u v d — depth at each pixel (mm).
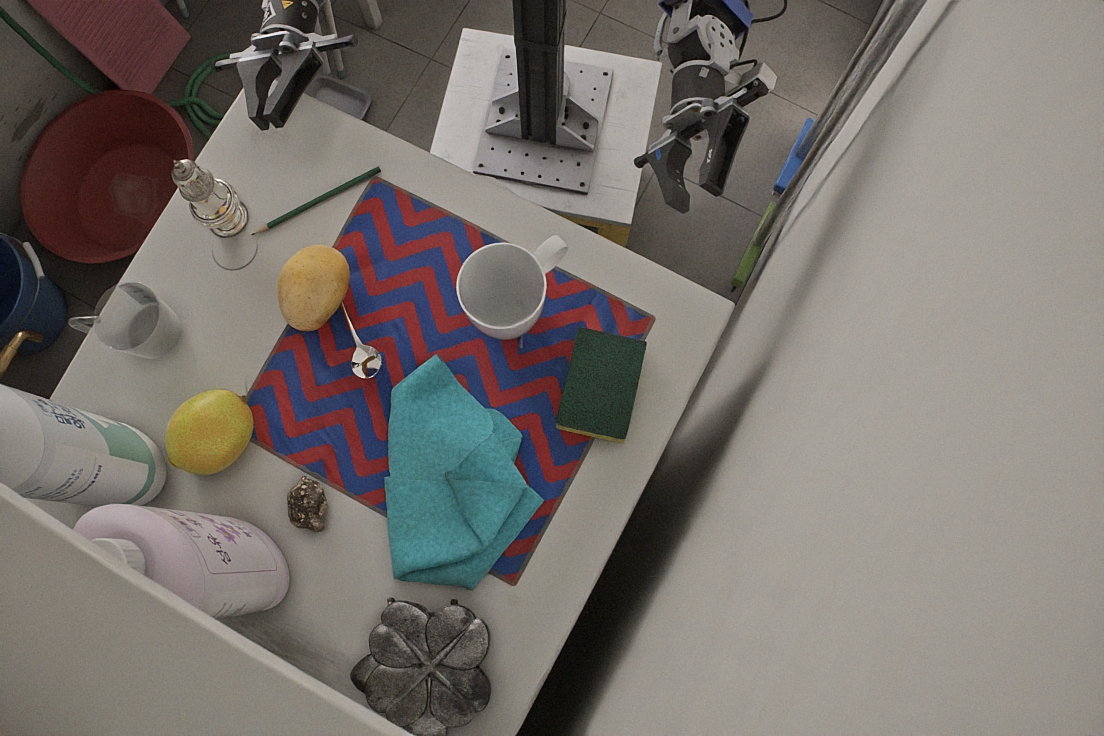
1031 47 467
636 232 1976
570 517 869
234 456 841
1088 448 219
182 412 826
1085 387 236
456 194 934
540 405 889
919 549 298
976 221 422
